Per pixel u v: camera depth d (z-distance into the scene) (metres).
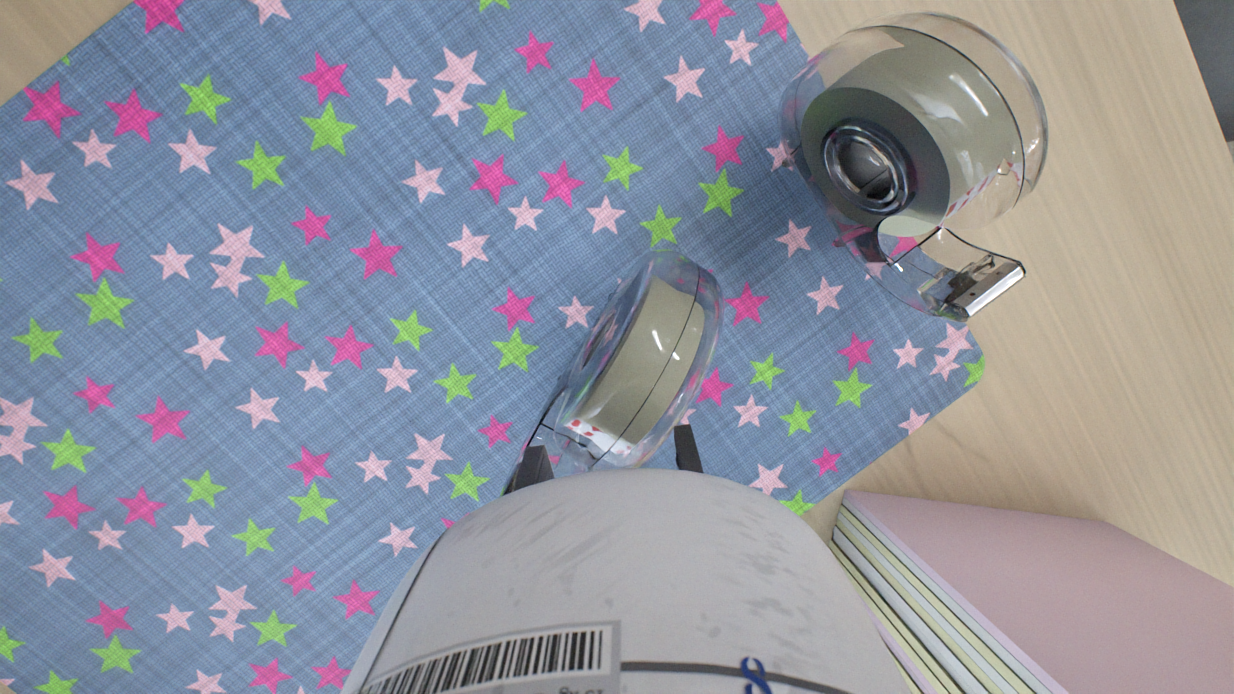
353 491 0.173
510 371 0.171
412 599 0.054
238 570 0.173
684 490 0.060
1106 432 0.207
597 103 0.159
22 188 0.146
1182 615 0.147
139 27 0.142
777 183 0.170
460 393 0.171
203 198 0.151
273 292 0.158
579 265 0.167
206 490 0.167
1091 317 0.196
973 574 0.149
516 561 0.051
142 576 0.170
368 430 0.169
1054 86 0.178
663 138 0.163
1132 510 0.215
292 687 0.183
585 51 0.156
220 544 0.171
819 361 0.183
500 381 0.171
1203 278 0.198
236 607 0.176
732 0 0.158
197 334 0.158
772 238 0.173
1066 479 0.209
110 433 0.160
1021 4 0.171
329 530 0.174
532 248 0.165
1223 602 0.160
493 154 0.158
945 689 0.136
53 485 0.161
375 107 0.152
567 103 0.158
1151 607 0.149
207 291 0.156
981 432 0.200
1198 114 0.186
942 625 0.141
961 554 0.160
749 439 0.186
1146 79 0.181
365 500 0.174
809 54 0.166
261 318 0.159
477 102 0.155
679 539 0.051
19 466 0.159
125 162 0.147
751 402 0.183
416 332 0.165
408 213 0.159
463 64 0.153
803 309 0.179
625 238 0.167
